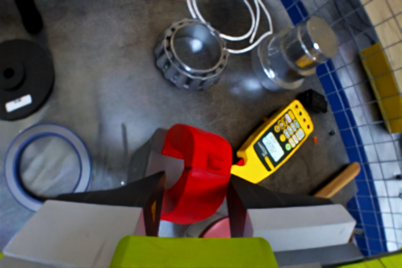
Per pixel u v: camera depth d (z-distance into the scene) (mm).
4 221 248
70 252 54
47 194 279
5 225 248
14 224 253
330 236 70
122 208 75
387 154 628
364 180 552
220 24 435
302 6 568
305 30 339
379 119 633
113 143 327
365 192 614
